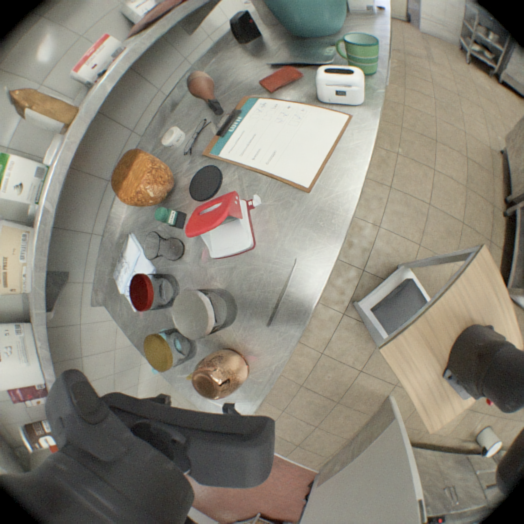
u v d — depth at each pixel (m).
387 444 0.579
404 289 0.775
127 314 0.554
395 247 1.008
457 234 0.820
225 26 0.431
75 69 0.148
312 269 0.337
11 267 0.179
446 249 0.857
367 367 1.016
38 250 0.211
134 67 0.332
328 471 0.853
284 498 1.058
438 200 0.880
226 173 0.423
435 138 0.851
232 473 0.087
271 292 0.364
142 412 0.135
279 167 0.367
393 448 0.513
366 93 0.296
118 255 0.594
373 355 1.010
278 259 0.362
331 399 1.080
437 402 0.264
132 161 0.406
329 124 0.328
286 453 1.144
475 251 0.280
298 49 0.349
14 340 0.215
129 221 0.577
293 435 1.146
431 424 0.255
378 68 0.274
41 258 0.221
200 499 1.511
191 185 0.453
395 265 1.003
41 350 0.235
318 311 1.176
